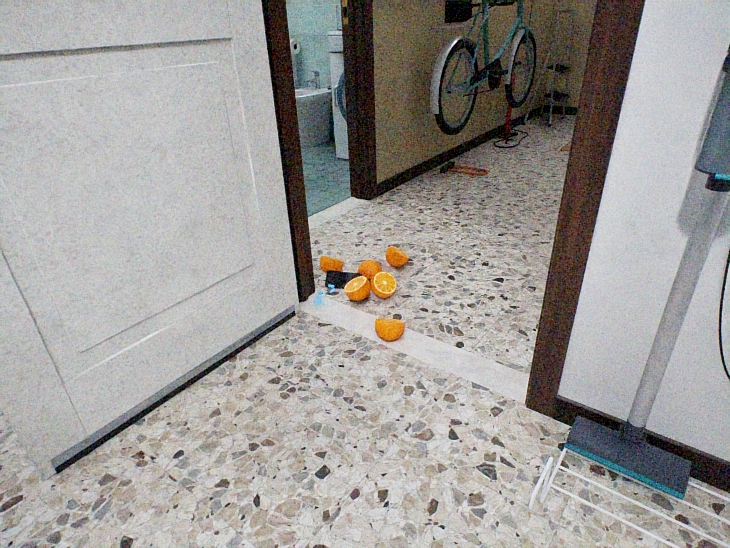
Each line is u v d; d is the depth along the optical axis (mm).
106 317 1125
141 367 1235
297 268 1701
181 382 1351
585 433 1094
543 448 1145
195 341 1357
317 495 1054
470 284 1842
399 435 1196
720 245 851
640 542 937
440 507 1018
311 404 1302
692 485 1040
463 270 1943
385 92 2571
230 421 1257
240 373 1426
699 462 1035
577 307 1068
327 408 1287
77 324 1074
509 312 1663
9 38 834
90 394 1140
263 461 1140
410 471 1101
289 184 1541
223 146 1260
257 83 1288
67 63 924
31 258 966
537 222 2350
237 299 1444
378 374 1401
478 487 1057
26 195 924
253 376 1412
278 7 1333
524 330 1567
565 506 1010
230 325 1450
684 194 852
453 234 2260
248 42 1230
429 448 1157
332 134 4149
